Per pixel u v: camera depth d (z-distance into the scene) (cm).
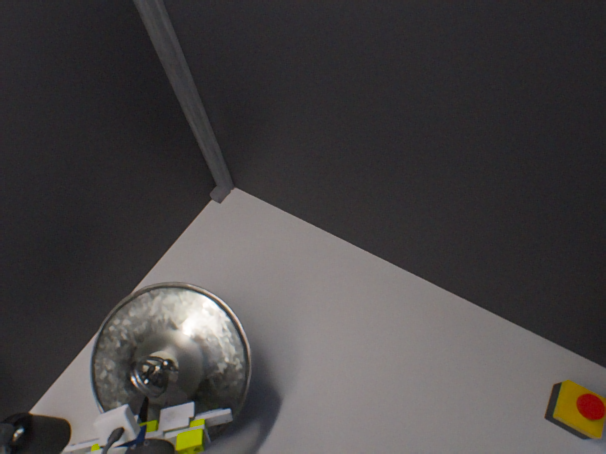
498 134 45.1
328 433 69.4
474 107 44.0
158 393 52.7
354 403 71.6
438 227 65.7
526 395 70.7
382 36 43.2
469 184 53.9
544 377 72.1
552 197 48.0
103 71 57.5
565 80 36.5
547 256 56.9
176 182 82.5
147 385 51.7
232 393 59.2
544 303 66.5
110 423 42.3
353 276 84.5
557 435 67.3
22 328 64.4
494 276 68.2
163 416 49.3
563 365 73.0
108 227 71.4
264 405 72.3
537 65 36.8
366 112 53.6
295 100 59.6
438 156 52.9
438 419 69.5
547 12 33.0
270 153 76.0
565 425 65.7
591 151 40.7
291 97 59.6
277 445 68.8
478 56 39.2
